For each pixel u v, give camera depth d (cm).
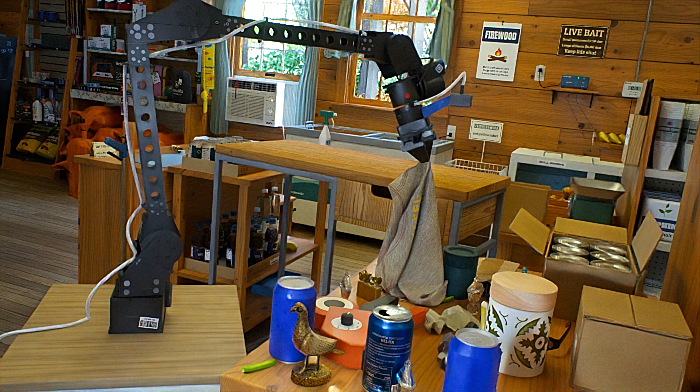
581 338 88.6
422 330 105.3
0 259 358.7
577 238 137.3
